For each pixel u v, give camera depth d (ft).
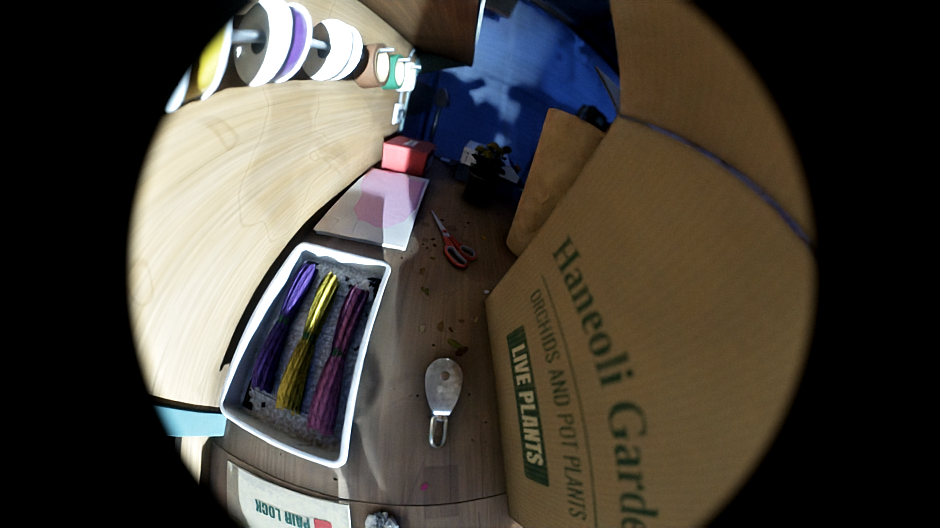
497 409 0.780
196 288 0.190
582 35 2.213
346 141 1.070
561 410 0.438
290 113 0.434
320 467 0.325
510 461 0.552
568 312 0.525
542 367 0.578
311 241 0.964
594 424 0.320
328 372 0.552
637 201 0.332
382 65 0.761
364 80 0.708
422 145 1.862
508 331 0.850
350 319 0.736
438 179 2.118
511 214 2.161
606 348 0.370
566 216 0.589
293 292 0.660
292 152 0.581
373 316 0.752
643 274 0.313
